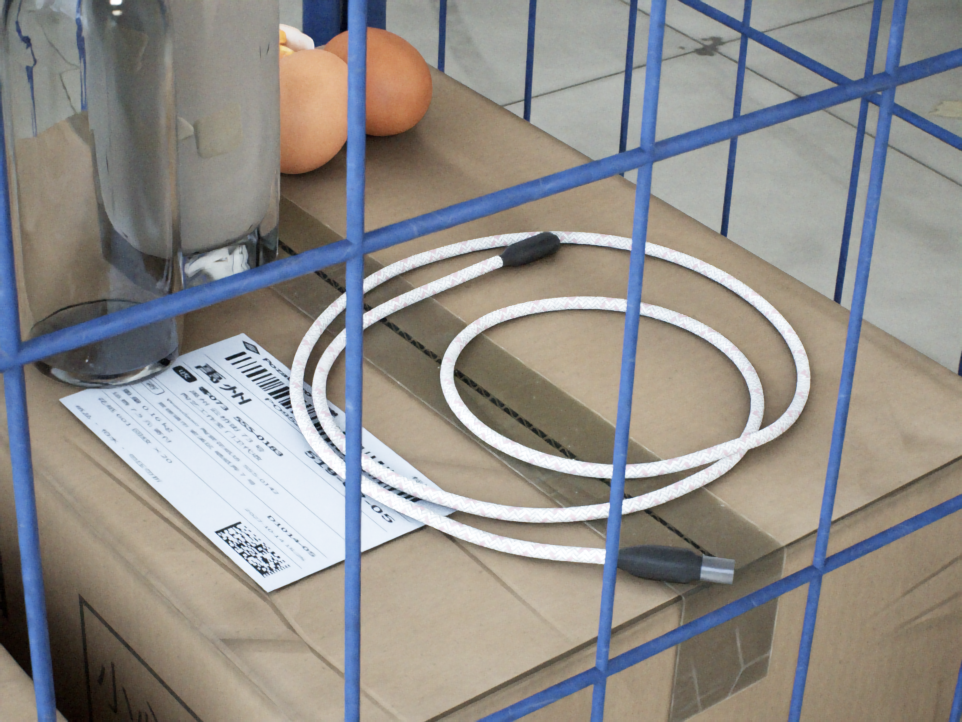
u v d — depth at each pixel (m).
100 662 0.735
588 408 0.768
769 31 2.126
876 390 0.784
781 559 0.706
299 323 0.809
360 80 0.430
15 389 0.414
